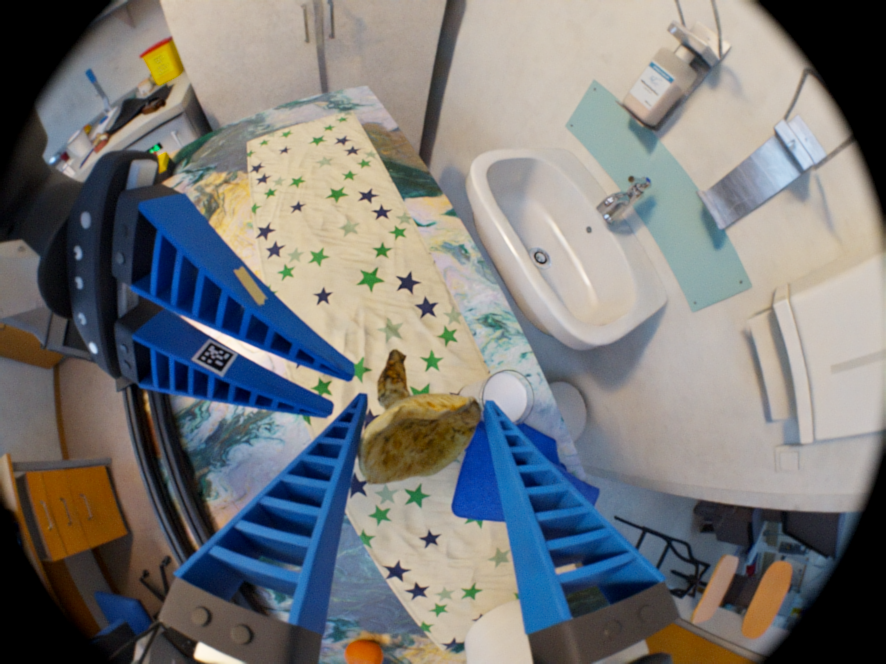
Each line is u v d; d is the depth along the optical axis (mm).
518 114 678
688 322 474
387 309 421
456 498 358
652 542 1121
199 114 561
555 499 72
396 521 337
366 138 523
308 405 103
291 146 489
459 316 437
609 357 776
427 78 804
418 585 310
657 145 367
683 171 344
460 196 1251
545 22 378
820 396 131
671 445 594
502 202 636
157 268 56
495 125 795
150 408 279
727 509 961
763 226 232
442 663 259
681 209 390
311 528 59
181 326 85
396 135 541
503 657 189
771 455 272
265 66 492
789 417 212
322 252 429
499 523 357
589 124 489
